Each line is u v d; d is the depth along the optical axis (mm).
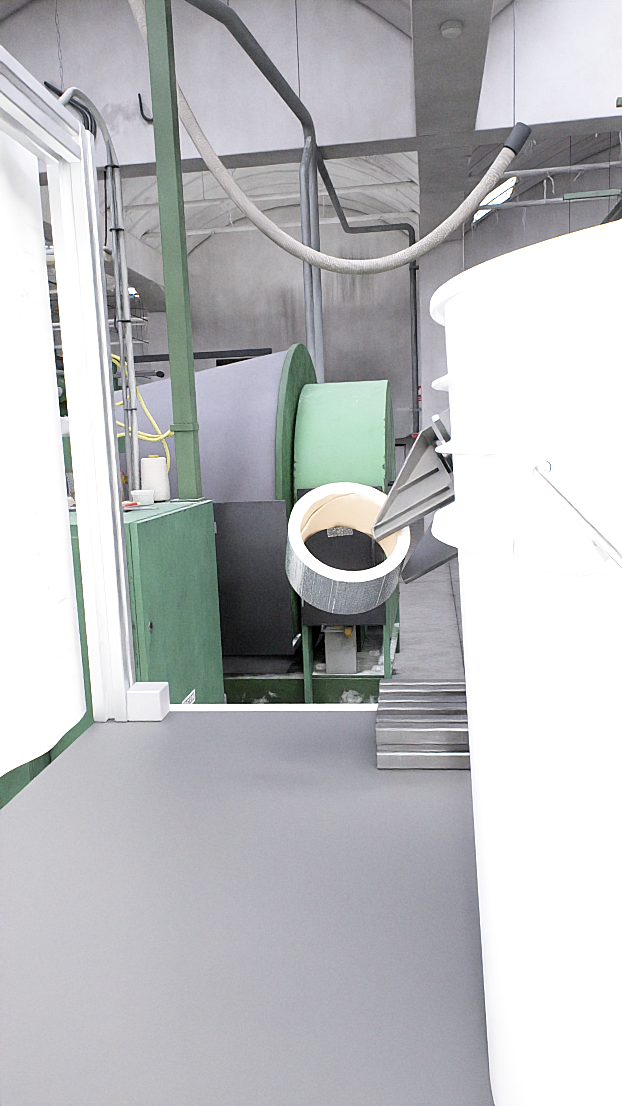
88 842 650
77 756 832
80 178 843
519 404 271
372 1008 449
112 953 507
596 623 256
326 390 3493
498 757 316
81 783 765
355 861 603
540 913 301
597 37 5369
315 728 883
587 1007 286
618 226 223
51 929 535
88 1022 448
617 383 237
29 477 823
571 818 278
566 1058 299
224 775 769
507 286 269
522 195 11208
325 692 3432
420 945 502
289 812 687
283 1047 423
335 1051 419
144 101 5849
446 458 624
